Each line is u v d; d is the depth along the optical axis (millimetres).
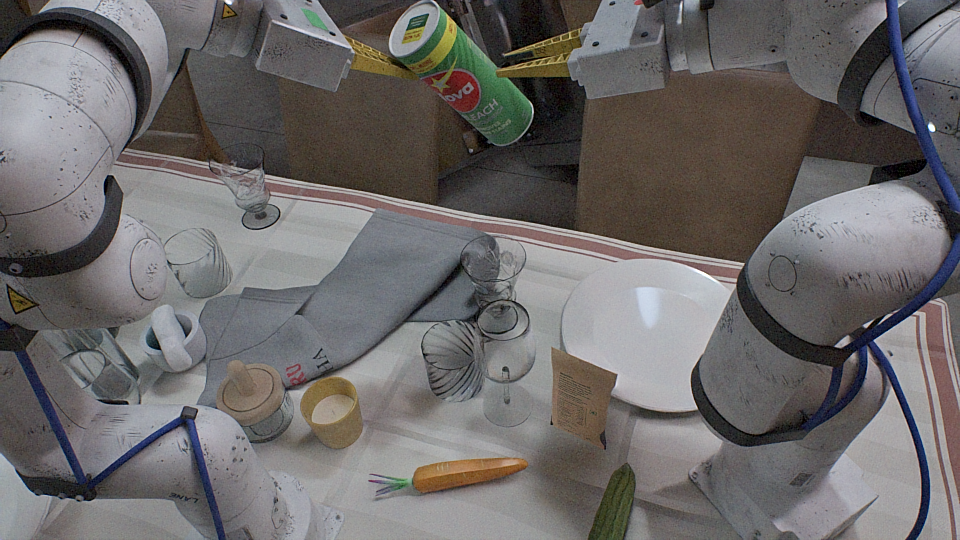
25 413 498
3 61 379
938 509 723
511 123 723
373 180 1561
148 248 430
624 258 1016
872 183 422
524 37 2038
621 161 1344
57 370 530
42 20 391
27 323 418
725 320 475
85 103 381
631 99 1281
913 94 378
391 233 1086
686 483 761
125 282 412
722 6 530
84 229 377
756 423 493
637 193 1371
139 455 522
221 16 517
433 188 1503
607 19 604
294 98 1528
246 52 555
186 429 529
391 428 835
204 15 510
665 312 930
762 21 519
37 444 510
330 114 1521
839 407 522
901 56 381
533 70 629
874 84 410
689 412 825
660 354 880
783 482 655
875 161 2273
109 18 418
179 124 1853
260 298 983
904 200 376
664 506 744
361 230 1095
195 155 1841
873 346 537
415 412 849
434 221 1096
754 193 1290
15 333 417
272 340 926
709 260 999
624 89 578
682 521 731
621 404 839
